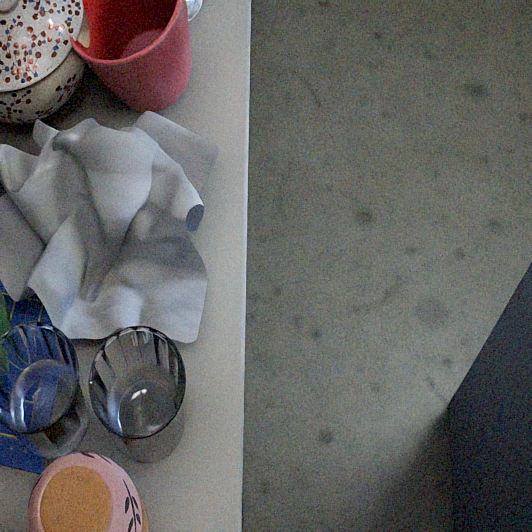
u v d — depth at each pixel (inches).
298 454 64.21
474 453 57.25
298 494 63.19
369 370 66.50
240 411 28.61
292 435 64.69
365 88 75.17
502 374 51.17
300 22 77.45
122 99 31.41
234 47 33.47
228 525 27.31
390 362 66.74
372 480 63.61
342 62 76.05
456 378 66.36
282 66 75.79
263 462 63.96
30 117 30.08
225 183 31.44
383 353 66.98
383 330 67.62
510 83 75.71
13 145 31.87
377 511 62.82
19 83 28.67
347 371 66.45
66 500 24.13
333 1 78.34
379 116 74.22
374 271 69.30
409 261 69.65
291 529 62.31
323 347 67.08
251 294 68.47
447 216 71.08
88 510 24.05
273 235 70.23
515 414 48.32
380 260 69.64
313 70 75.70
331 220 70.77
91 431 28.27
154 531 27.20
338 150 73.00
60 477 24.35
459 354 67.03
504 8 78.58
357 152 72.97
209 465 27.96
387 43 76.86
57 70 29.21
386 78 75.57
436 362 66.78
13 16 28.69
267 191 71.58
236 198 31.25
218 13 34.02
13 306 29.61
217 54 33.35
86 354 29.17
